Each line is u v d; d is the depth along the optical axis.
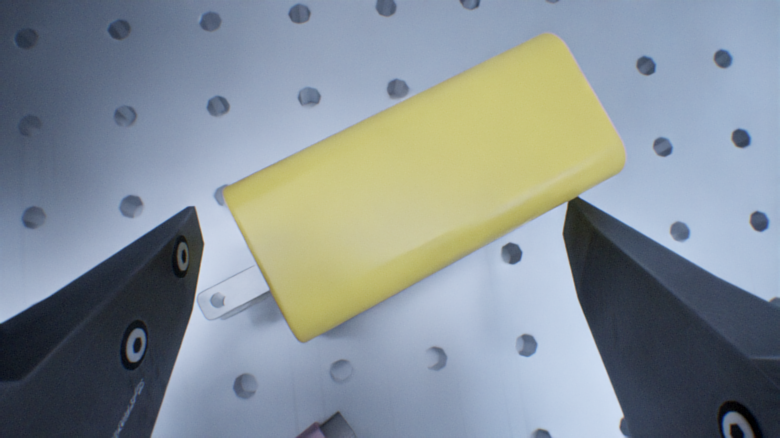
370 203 0.104
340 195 0.104
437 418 0.158
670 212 0.173
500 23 0.177
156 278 0.105
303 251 0.102
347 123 0.168
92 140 0.161
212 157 0.163
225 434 0.153
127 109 0.167
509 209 0.107
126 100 0.164
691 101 0.179
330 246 0.103
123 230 0.158
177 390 0.154
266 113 0.167
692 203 0.174
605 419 0.162
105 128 0.162
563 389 0.162
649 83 0.178
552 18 0.179
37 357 0.077
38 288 0.154
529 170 0.108
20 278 0.154
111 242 0.158
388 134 0.106
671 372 0.091
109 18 0.167
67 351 0.081
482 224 0.106
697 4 0.184
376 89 0.170
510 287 0.165
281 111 0.167
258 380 0.156
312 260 0.102
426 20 0.175
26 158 0.159
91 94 0.163
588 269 0.115
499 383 0.161
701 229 0.173
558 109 0.110
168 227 0.114
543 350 0.163
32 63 0.163
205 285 0.158
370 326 0.160
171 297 0.111
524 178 0.107
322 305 0.101
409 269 0.104
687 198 0.174
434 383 0.159
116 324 0.093
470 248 0.107
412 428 0.157
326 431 0.151
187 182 0.162
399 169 0.106
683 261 0.097
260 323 0.158
